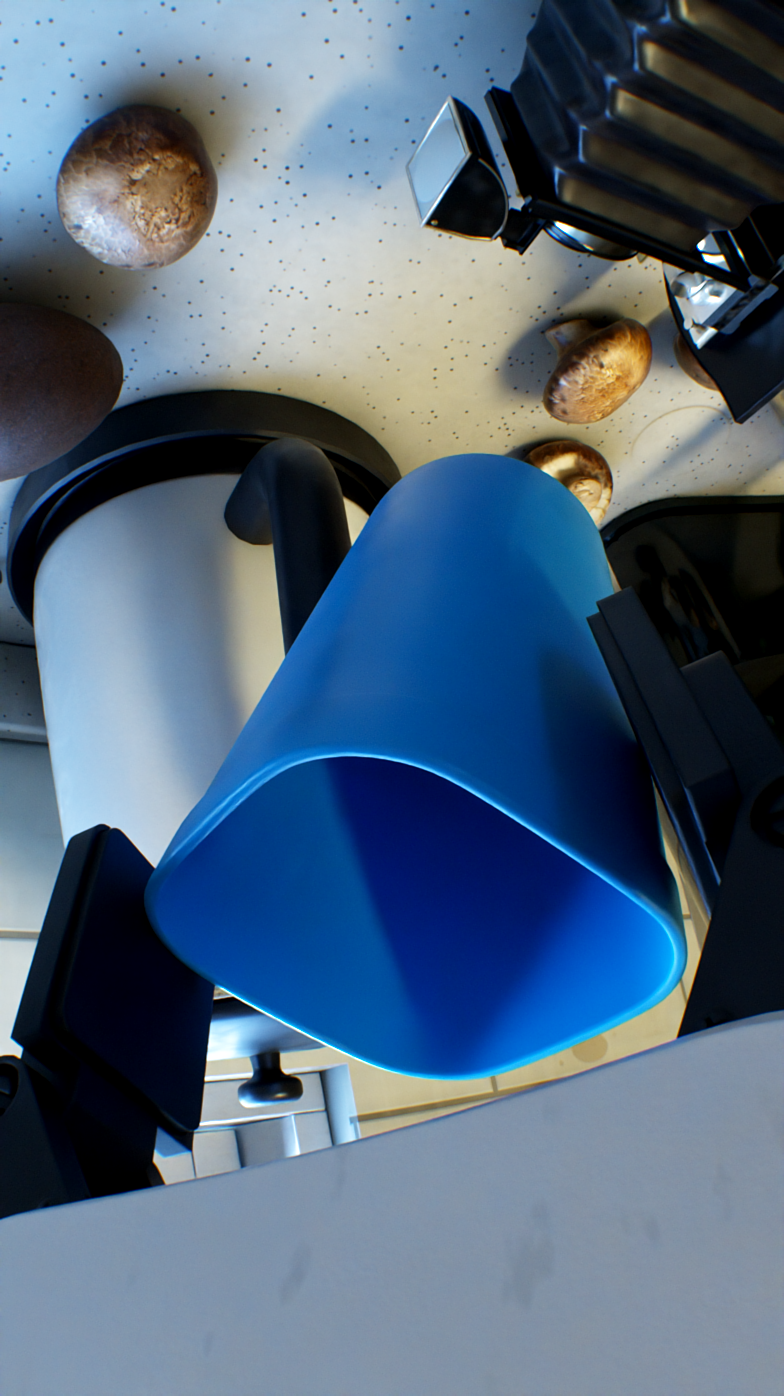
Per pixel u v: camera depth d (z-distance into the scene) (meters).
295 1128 0.457
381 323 0.318
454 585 0.128
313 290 0.298
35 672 0.453
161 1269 0.061
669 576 0.434
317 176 0.256
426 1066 0.143
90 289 0.277
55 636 0.328
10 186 0.234
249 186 0.255
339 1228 0.058
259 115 0.232
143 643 0.303
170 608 0.306
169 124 0.215
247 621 0.307
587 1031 0.125
